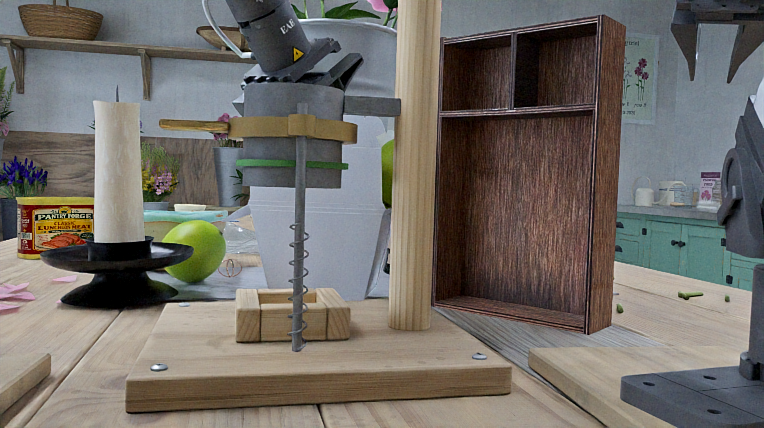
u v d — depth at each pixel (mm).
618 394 334
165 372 333
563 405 354
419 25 432
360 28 846
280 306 404
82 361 409
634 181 4229
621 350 425
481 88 636
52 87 3623
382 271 840
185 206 1770
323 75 647
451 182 634
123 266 549
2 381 325
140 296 579
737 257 3157
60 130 3646
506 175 621
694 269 3459
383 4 1049
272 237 619
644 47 4435
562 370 376
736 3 534
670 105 4518
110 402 338
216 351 376
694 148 4332
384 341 412
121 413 323
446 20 4116
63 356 419
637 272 927
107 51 3603
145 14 3711
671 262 3642
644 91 4444
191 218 753
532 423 326
